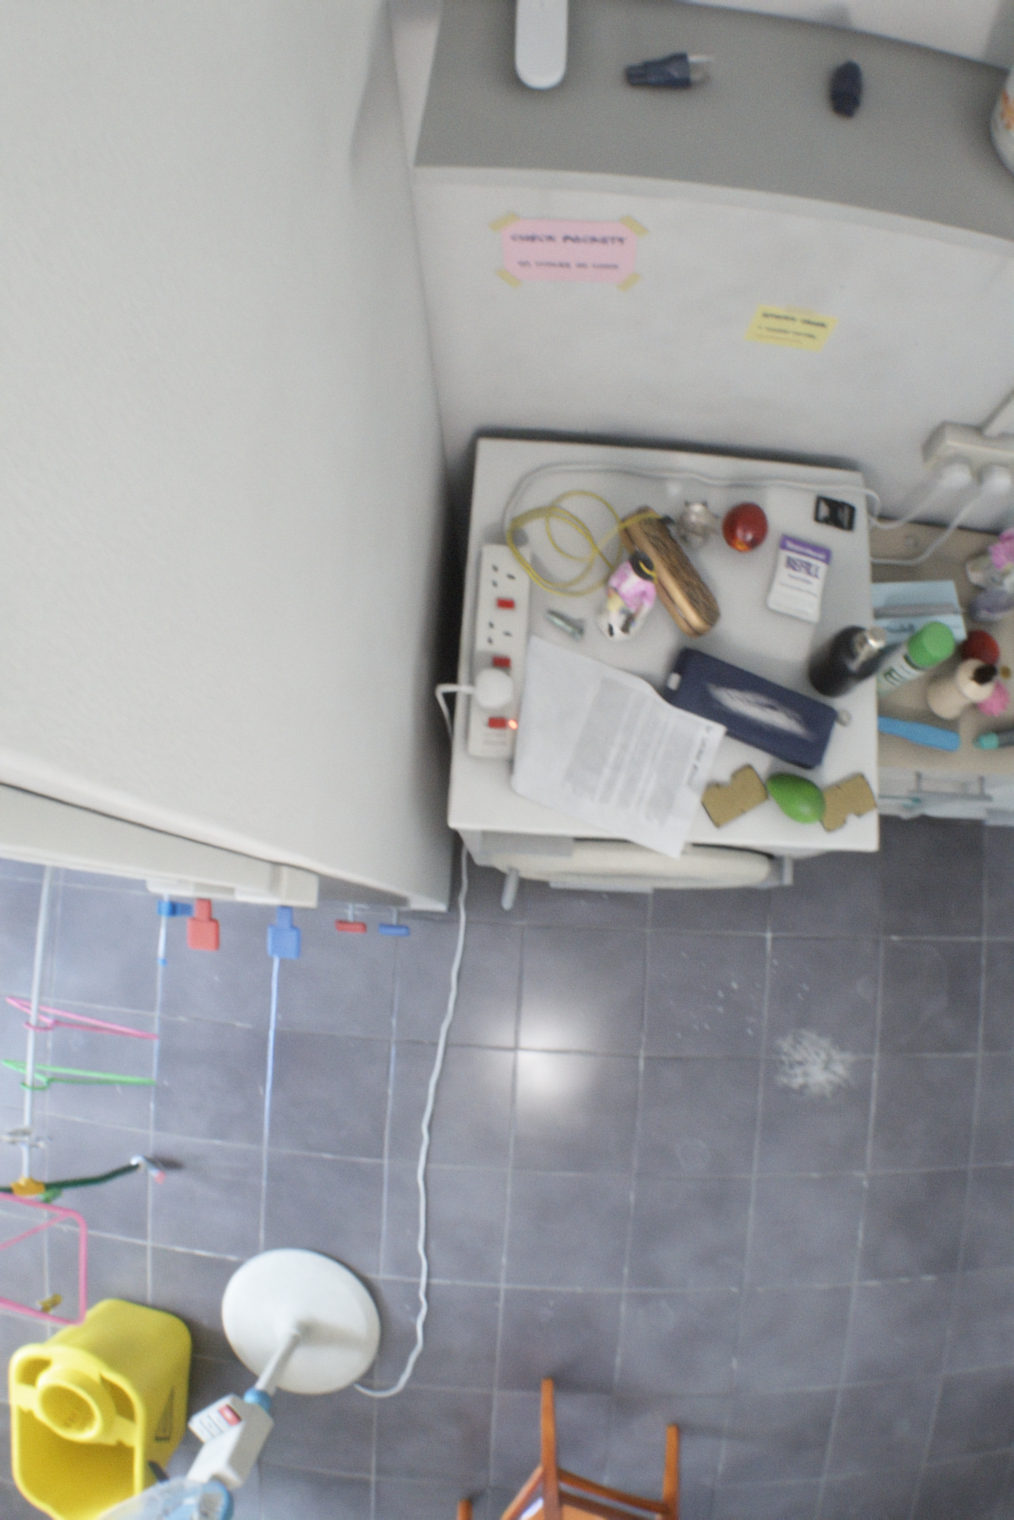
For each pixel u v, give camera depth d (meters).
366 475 0.761
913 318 0.967
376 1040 2.103
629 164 0.544
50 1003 2.109
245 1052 2.095
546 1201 2.035
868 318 0.983
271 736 0.527
